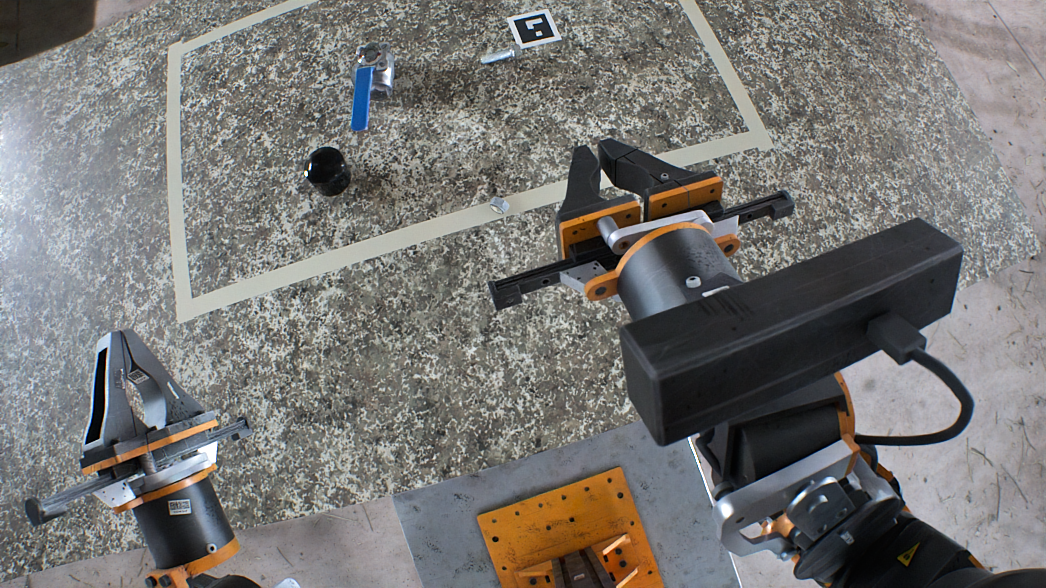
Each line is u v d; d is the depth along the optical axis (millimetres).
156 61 746
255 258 658
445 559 807
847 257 176
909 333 157
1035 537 1218
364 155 694
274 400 613
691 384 157
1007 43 1684
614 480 831
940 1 1726
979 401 1326
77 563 1198
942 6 1719
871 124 715
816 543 237
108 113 723
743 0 769
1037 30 1708
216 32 757
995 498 1250
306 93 721
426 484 592
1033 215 1485
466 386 620
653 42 742
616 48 738
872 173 693
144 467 277
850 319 164
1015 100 1610
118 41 763
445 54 735
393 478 593
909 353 153
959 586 211
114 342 296
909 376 1349
